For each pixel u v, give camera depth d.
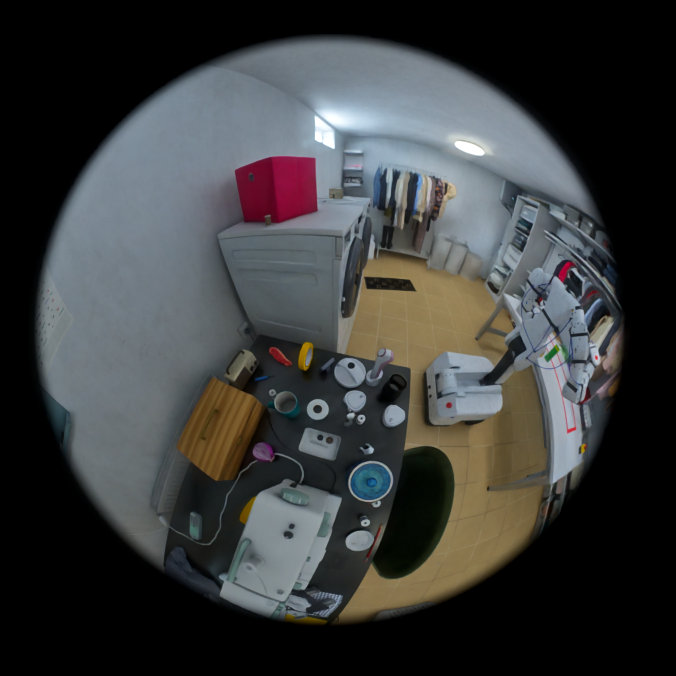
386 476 0.347
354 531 0.296
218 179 0.512
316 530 0.168
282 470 0.450
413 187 1.816
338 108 0.745
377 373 0.611
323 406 0.597
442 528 0.194
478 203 1.832
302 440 0.523
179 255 0.499
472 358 1.094
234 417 0.459
